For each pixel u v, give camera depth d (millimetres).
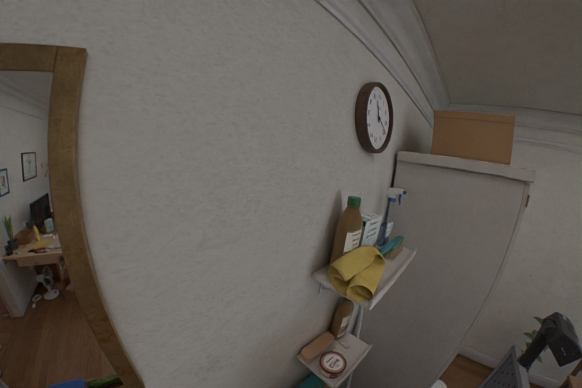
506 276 1218
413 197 832
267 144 384
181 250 303
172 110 253
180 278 308
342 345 720
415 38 718
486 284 584
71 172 165
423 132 1279
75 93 149
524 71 634
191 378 345
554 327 222
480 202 620
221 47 275
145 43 199
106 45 166
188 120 273
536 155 1039
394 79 762
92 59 160
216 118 303
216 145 314
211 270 350
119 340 223
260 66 333
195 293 332
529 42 441
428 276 774
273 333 525
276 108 380
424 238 796
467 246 656
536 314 945
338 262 520
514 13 358
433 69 962
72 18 123
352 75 535
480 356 1246
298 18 360
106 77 180
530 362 243
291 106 404
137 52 197
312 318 669
